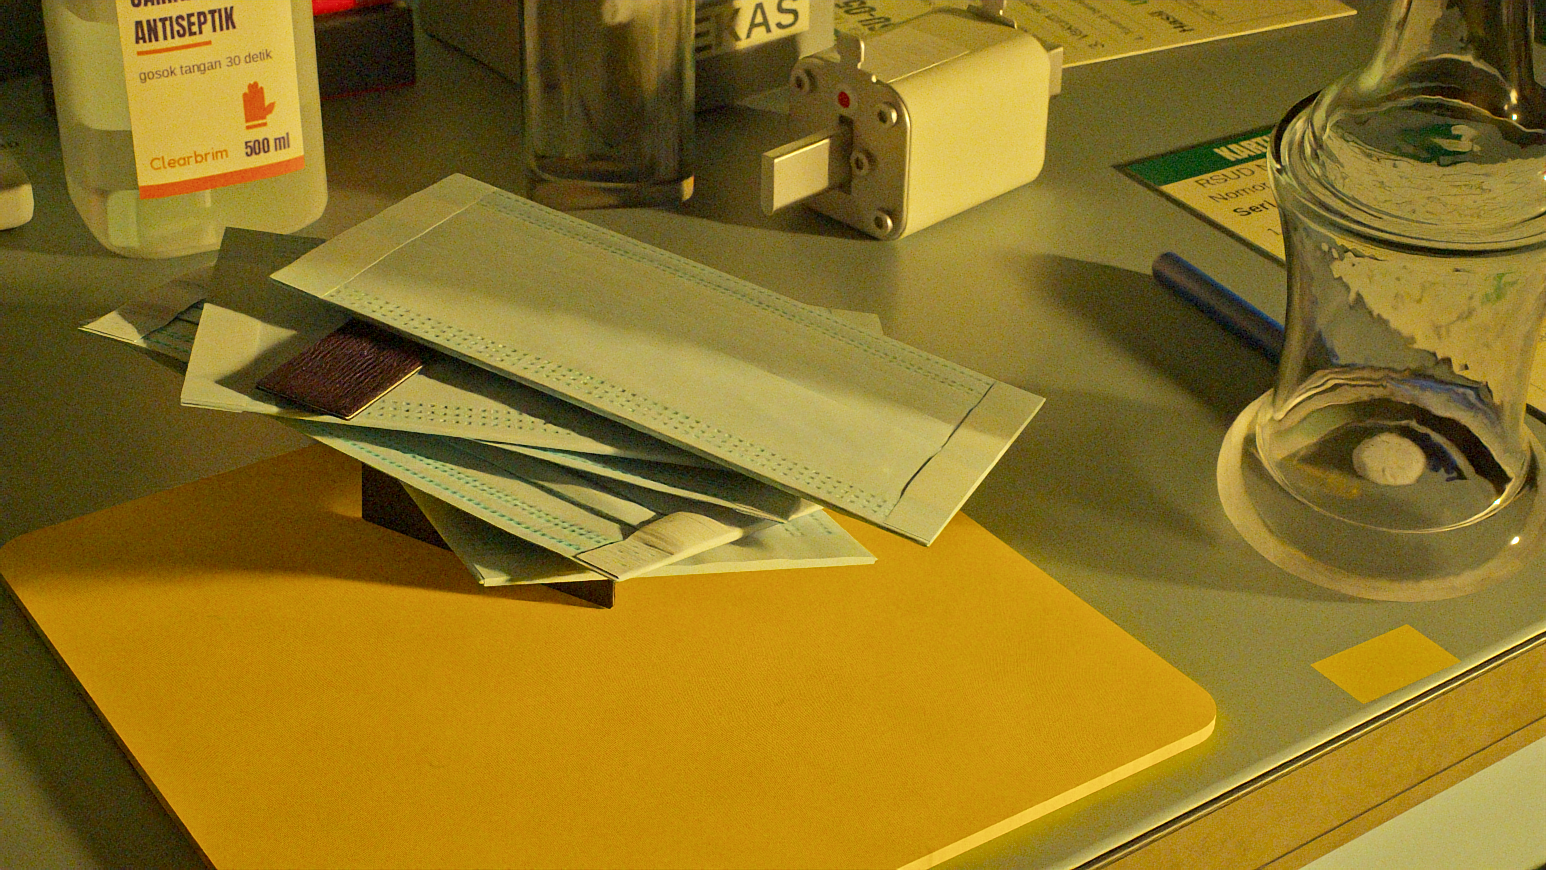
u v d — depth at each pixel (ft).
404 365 1.926
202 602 1.950
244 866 1.681
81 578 1.977
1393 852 2.062
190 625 1.923
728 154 2.728
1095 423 2.236
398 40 2.841
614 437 1.909
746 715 1.836
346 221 2.571
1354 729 1.859
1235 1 3.139
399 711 1.833
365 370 1.905
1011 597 1.973
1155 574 2.028
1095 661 1.900
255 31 2.404
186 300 2.029
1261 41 3.040
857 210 2.552
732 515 1.889
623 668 1.884
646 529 1.828
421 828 1.719
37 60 2.948
